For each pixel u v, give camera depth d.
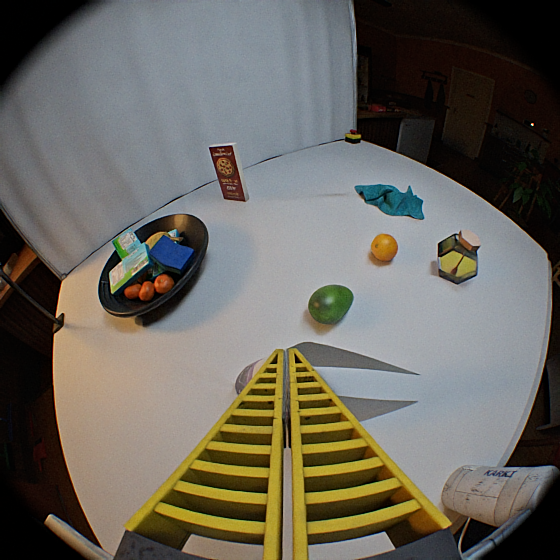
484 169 2.643
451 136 3.149
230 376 0.357
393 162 0.839
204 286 0.490
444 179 0.737
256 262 0.516
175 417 0.311
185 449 0.274
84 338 0.428
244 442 0.057
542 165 1.303
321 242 0.534
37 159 0.305
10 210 0.301
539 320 0.285
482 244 0.475
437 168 2.508
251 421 0.065
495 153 2.181
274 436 0.054
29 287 0.610
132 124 0.490
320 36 0.528
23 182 0.301
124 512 0.166
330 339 0.380
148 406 0.323
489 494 0.076
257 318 0.424
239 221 0.629
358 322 0.393
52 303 0.766
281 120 0.814
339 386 0.326
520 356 0.259
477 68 1.369
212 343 0.400
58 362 0.380
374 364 0.180
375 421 0.279
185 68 0.442
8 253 1.278
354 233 0.544
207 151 0.741
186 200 0.775
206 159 0.765
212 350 0.391
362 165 0.816
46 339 0.817
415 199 0.580
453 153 3.121
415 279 0.434
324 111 0.885
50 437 0.719
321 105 0.850
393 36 2.155
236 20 0.358
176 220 0.579
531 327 0.285
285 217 0.614
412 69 2.651
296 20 0.428
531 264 0.396
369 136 1.375
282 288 0.462
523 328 0.293
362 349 0.360
